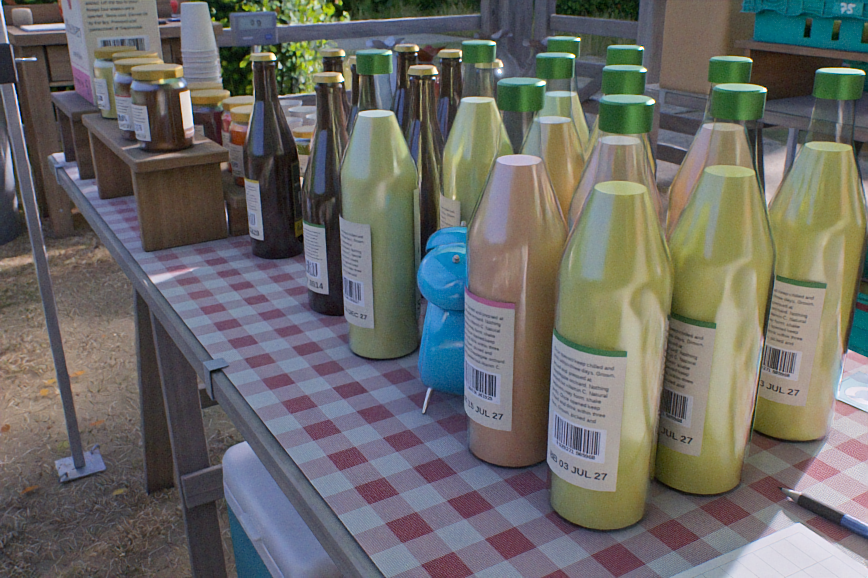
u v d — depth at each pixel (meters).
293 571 1.193
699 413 0.590
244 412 0.741
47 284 1.834
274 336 0.880
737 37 2.203
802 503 0.602
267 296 0.982
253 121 1.047
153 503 1.877
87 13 1.404
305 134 1.423
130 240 1.177
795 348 0.651
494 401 0.631
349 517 0.599
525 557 0.558
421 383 0.782
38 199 4.162
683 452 0.605
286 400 0.755
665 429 0.611
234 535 1.474
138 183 1.094
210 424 2.197
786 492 0.613
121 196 1.384
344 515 0.601
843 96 0.598
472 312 0.621
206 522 1.575
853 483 0.631
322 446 0.685
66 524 1.820
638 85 0.626
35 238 1.792
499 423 0.635
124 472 1.999
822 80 0.603
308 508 0.623
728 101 0.533
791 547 0.548
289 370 0.809
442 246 0.693
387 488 0.631
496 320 0.606
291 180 1.070
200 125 1.290
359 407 0.743
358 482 0.638
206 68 1.476
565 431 0.564
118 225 1.241
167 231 1.134
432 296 0.675
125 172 1.374
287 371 0.807
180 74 1.087
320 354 0.840
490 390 0.629
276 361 0.827
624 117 0.495
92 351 2.605
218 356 0.838
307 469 0.655
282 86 5.033
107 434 2.157
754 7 2.037
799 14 1.934
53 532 1.796
